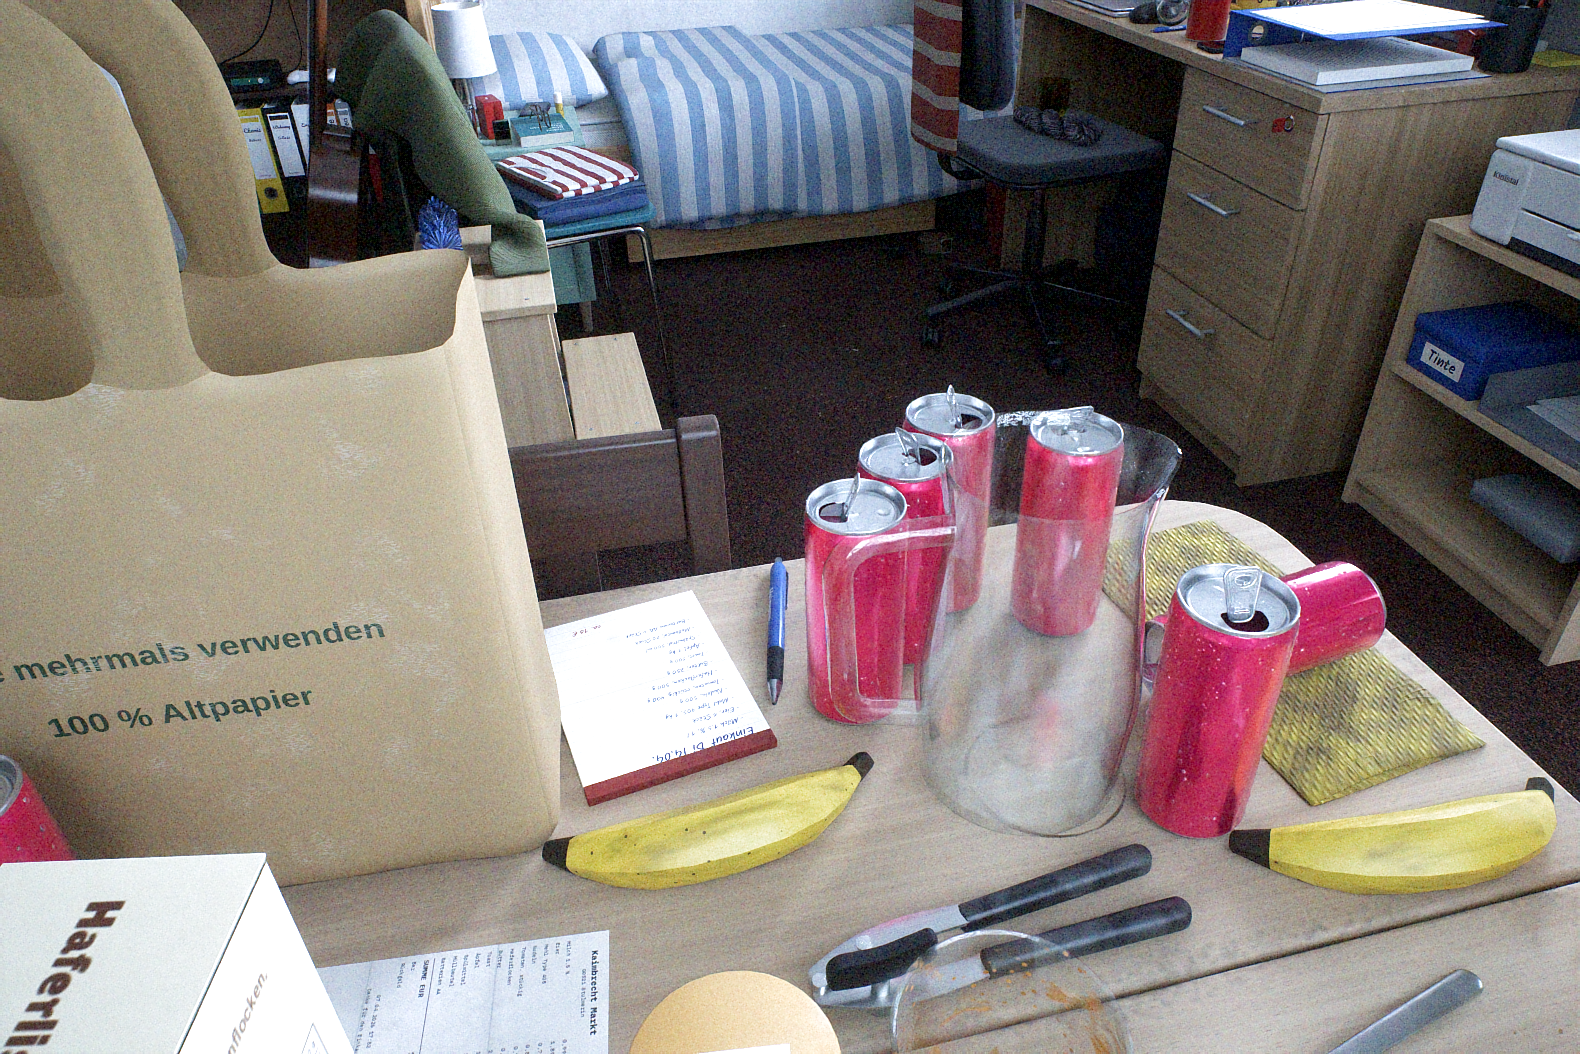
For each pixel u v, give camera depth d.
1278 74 1.836
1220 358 2.103
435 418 0.398
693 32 3.607
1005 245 3.009
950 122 2.358
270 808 0.490
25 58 0.329
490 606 0.450
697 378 2.599
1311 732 0.584
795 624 0.679
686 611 0.685
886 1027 0.454
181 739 0.459
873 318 2.861
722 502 0.744
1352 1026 0.449
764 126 2.978
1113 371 2.570
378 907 0.512
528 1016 0.463
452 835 0.515
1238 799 0.513
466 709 0.473
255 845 0.499
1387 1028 0.441
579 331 2.843
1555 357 1.776
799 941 0.490
